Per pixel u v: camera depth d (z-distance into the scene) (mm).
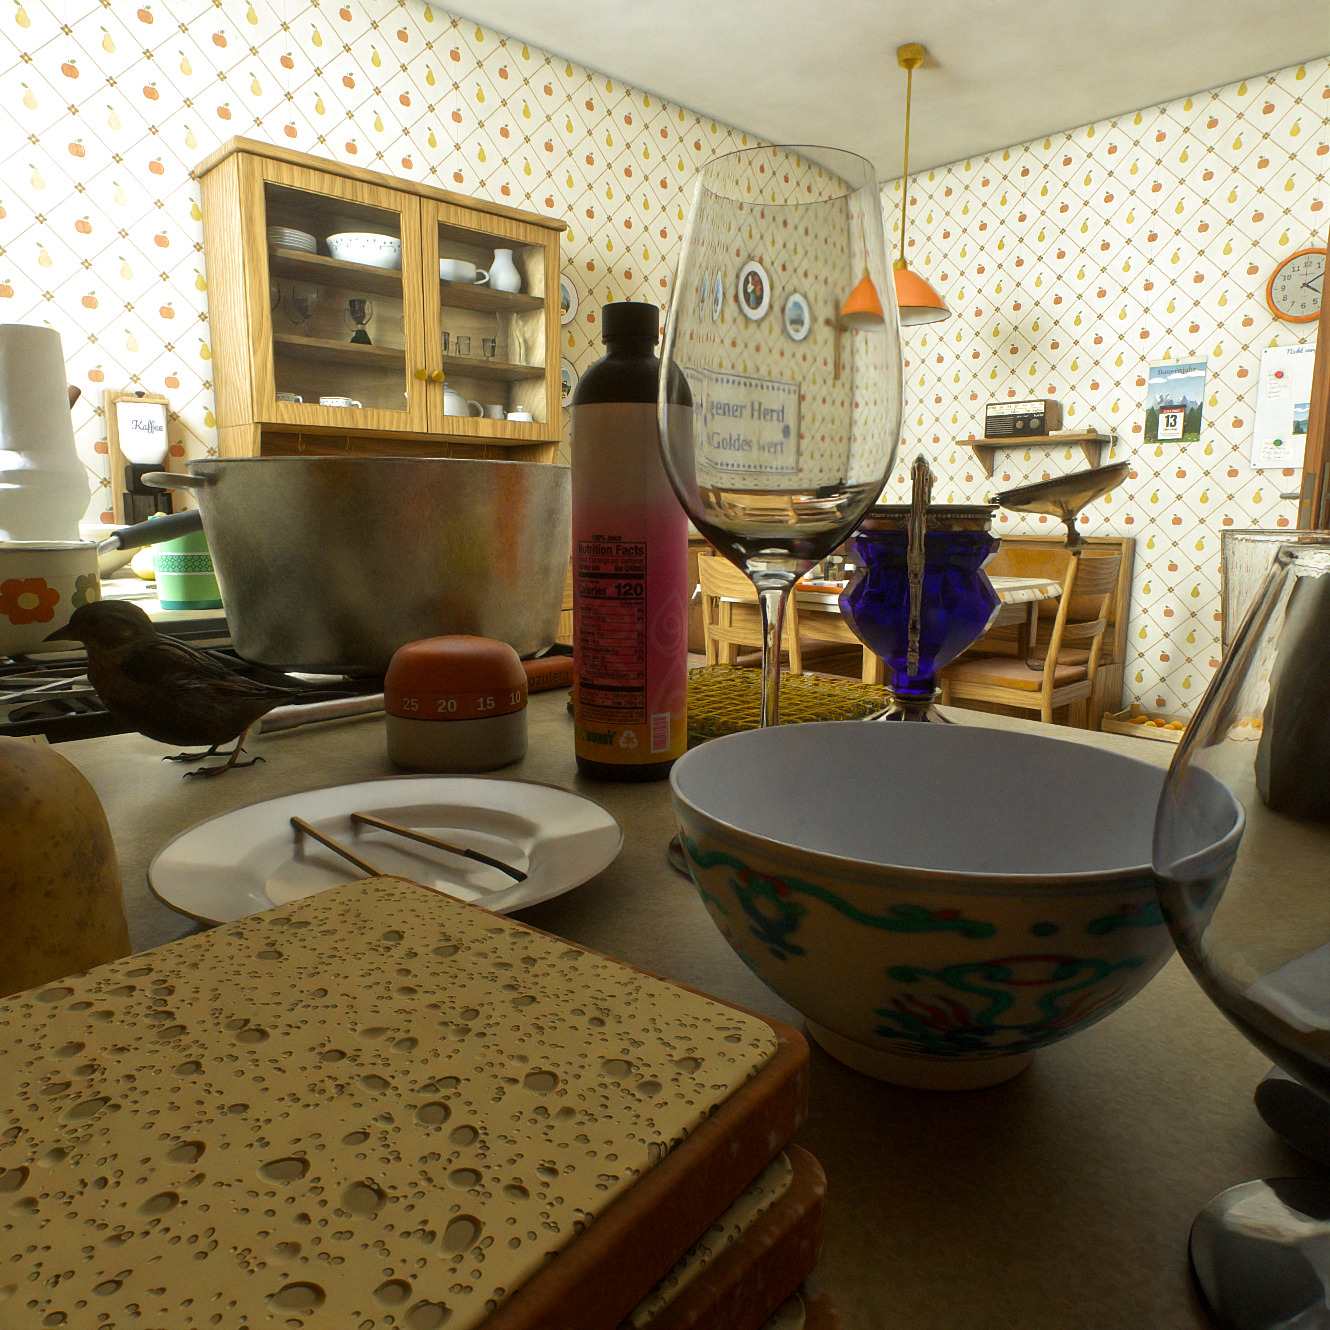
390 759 467
